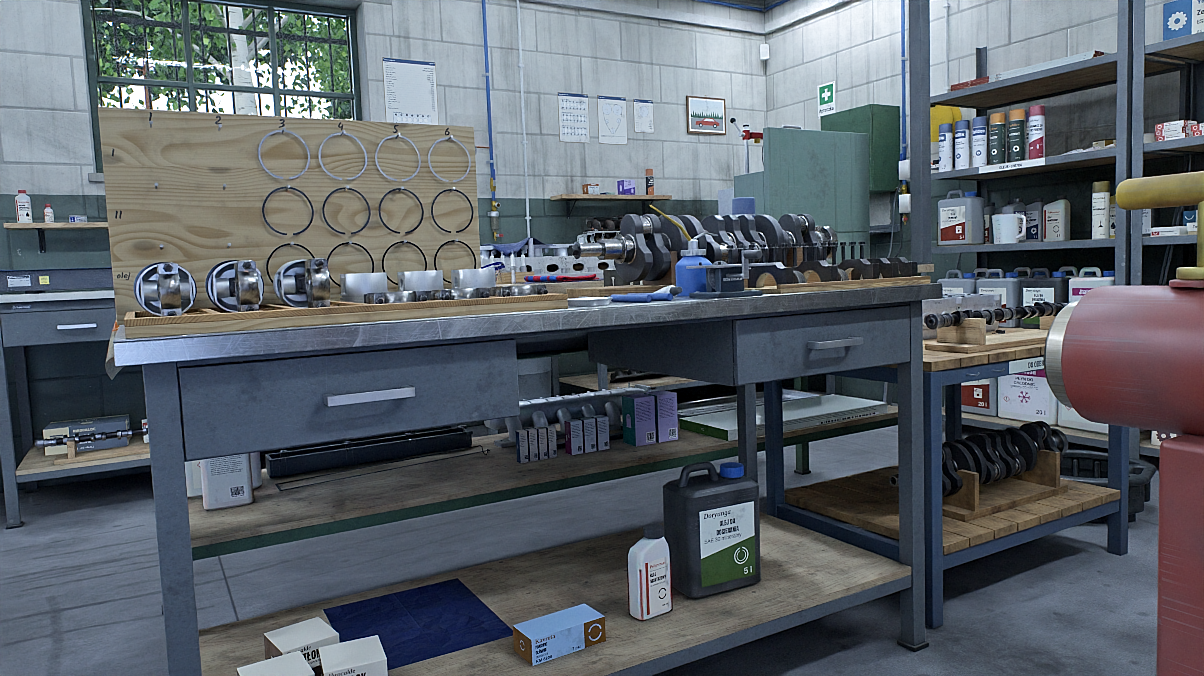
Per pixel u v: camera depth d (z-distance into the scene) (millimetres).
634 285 1844
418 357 1252
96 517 3225
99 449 3475
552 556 2019
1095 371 403
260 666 1327
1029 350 2120
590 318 1365
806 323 1654
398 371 1237
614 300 1526
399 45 4479
